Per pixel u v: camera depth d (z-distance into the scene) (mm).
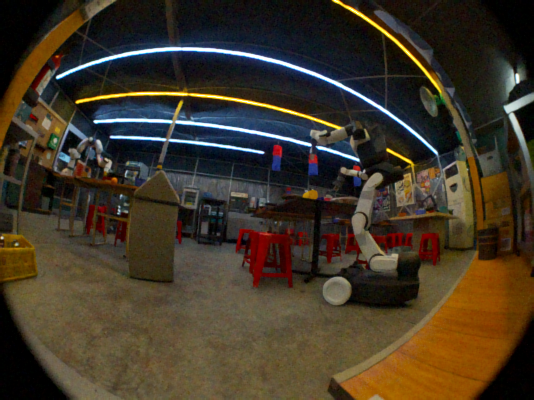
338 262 2417
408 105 2255
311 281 1455
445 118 1990
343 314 750
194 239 4030
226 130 3929
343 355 394
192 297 845
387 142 3723
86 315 241
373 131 1179
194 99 2581
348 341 483
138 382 130
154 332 399
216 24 1214
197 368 293
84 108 1827
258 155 5607
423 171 3497
